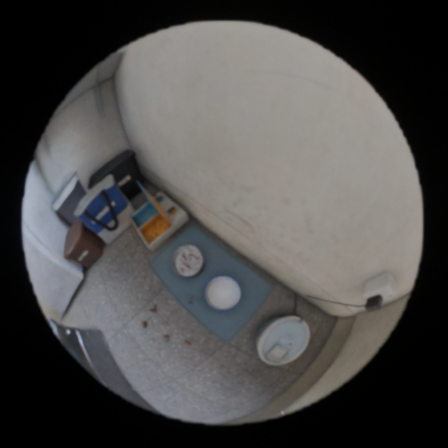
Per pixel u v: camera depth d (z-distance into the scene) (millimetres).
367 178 76
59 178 252
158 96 201
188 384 162
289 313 356
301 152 138
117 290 390
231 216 396
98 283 385
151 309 368
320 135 100
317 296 307
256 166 213
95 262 453
